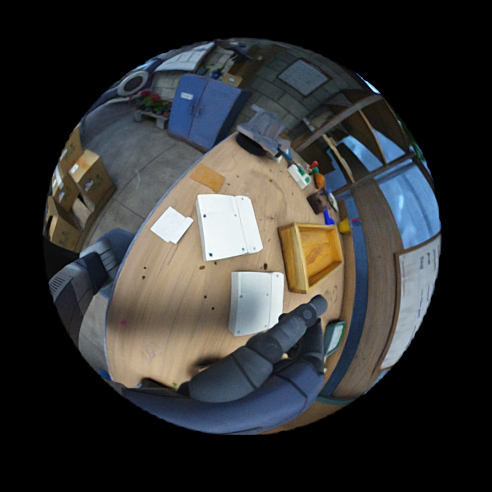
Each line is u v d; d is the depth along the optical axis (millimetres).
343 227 505
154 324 112
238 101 719
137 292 115
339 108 354
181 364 105
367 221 474
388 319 158
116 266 158
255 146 284
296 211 338
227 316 167
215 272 179
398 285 186
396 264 234
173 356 105
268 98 789
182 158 1158
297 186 394
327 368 234
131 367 54
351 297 377
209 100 679
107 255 140
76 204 347
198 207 173
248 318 156
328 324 302
